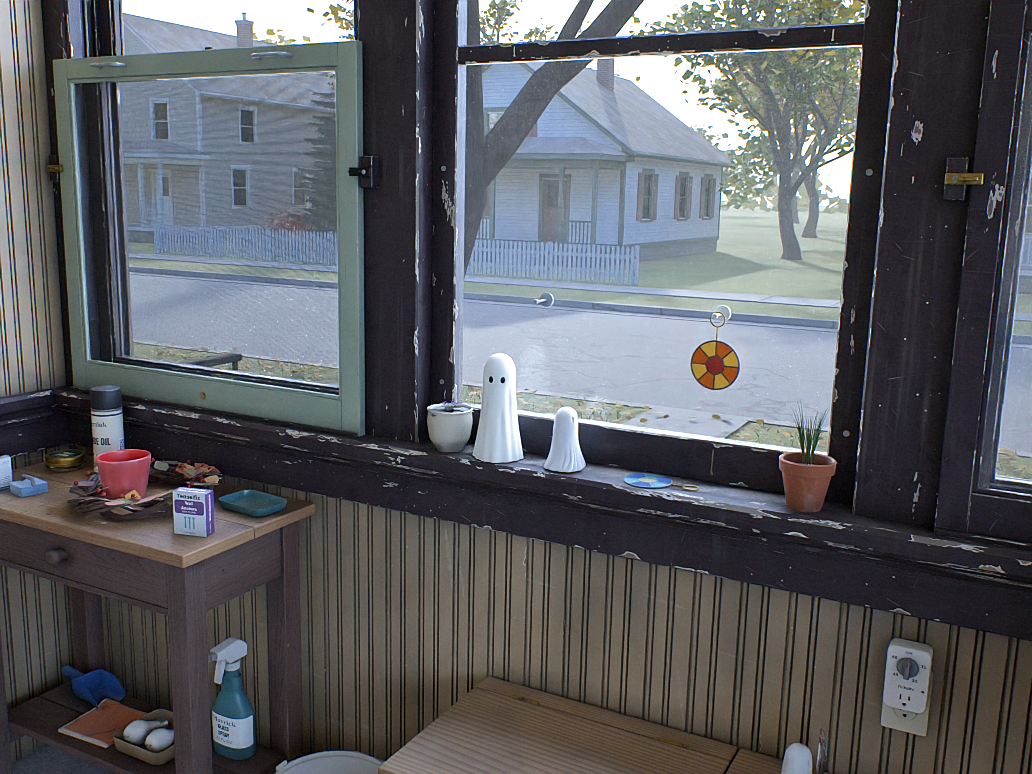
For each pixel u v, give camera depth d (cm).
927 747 158.7
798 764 151.3
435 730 176.0
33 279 235.3
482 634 197.2
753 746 173.2
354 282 195.8
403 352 195.6
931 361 149.3
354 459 198.8
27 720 226.7
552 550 186.4
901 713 159.2
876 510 156.6
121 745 213.6
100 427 222.9
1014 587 146.3
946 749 157.3
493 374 182.2
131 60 215.1
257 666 229.8
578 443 180.2
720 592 171.9
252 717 212.7
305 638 220.7
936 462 151.2
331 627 216.4
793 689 168.0
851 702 163.5
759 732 172.2
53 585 249.3
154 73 212.5
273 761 212.6
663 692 180.2
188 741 189.5
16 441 233.6
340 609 214.4
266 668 228.2
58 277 241.0
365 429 203.2
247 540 192.2
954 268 145.8
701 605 173.6
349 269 195.8
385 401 199.6
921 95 144.2
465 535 195.4
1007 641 150.4
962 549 145.8
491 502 189.0
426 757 167.6
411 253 191.0
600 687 186.1
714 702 175.4
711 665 174.6
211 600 190.5
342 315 198.5
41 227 235.5
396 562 204.9
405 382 196.5
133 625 248.5
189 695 187.3
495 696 188.3
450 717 180.5
